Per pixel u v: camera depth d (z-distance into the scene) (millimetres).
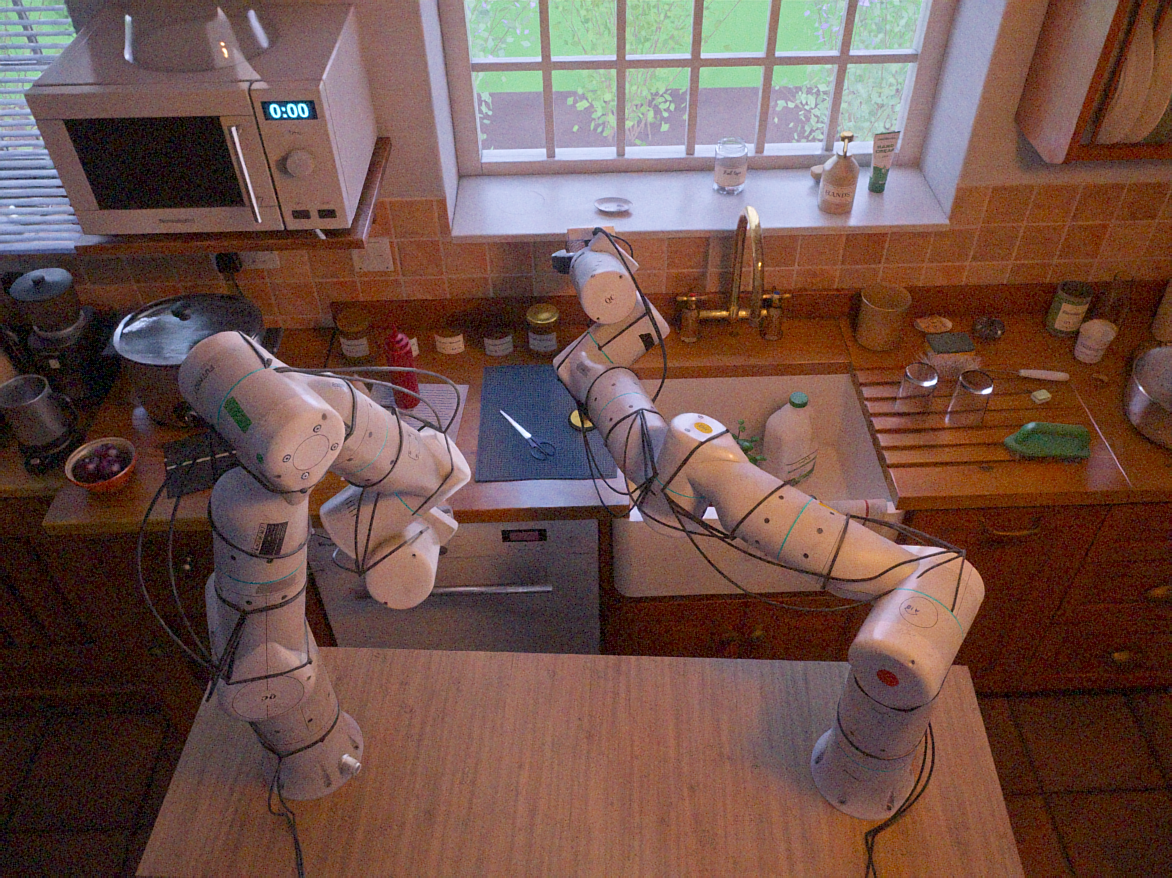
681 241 2163
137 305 2228
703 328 2275
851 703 1368
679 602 2124
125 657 2414
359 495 1383
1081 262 2241
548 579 2049
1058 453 1918
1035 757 2408
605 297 1676
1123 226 2178
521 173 2304
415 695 1646
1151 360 2023
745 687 1653
